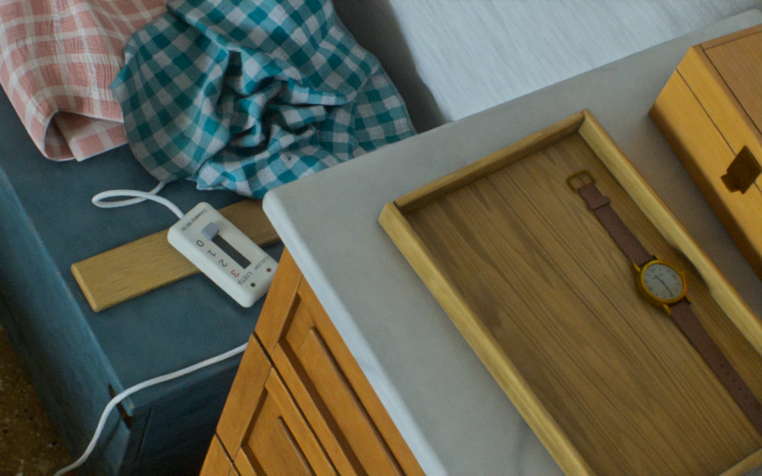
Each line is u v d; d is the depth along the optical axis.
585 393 1.198
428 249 1.230
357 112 1.954
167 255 1.785
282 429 1.411
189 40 1.904
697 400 1.217
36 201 1.796
